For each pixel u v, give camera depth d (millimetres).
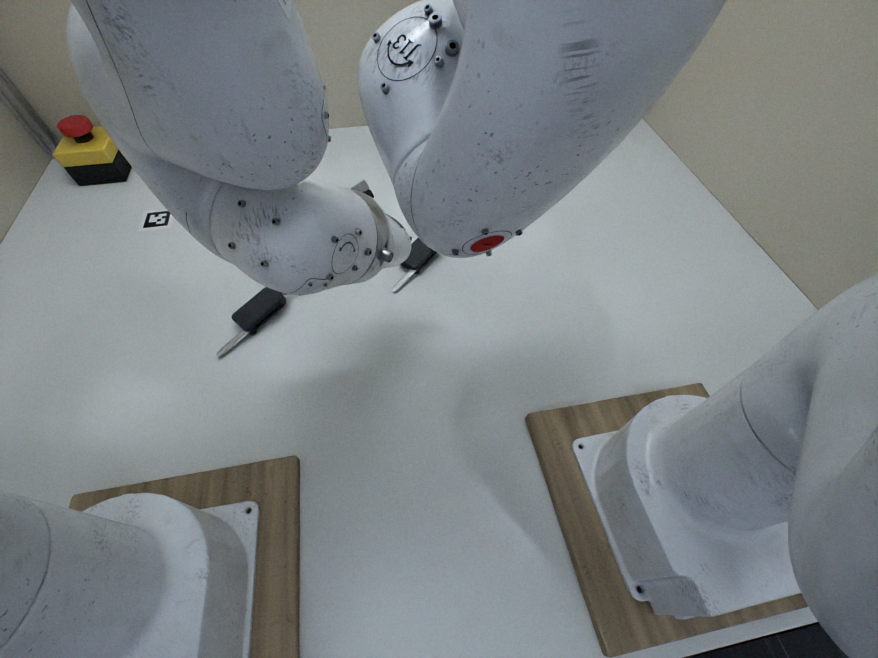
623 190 624
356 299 495
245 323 451
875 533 80
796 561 118
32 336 458
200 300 491
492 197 164
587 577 319
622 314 486
